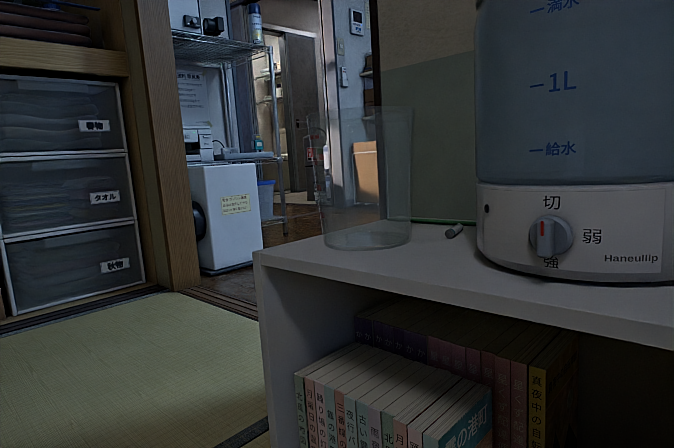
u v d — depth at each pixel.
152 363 0.903
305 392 0.485
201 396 0.761
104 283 1.451
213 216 1.563
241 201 1.645
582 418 0.534
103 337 1.063
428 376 0.465
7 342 1.073
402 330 0.529
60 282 1.356
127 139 1.486
